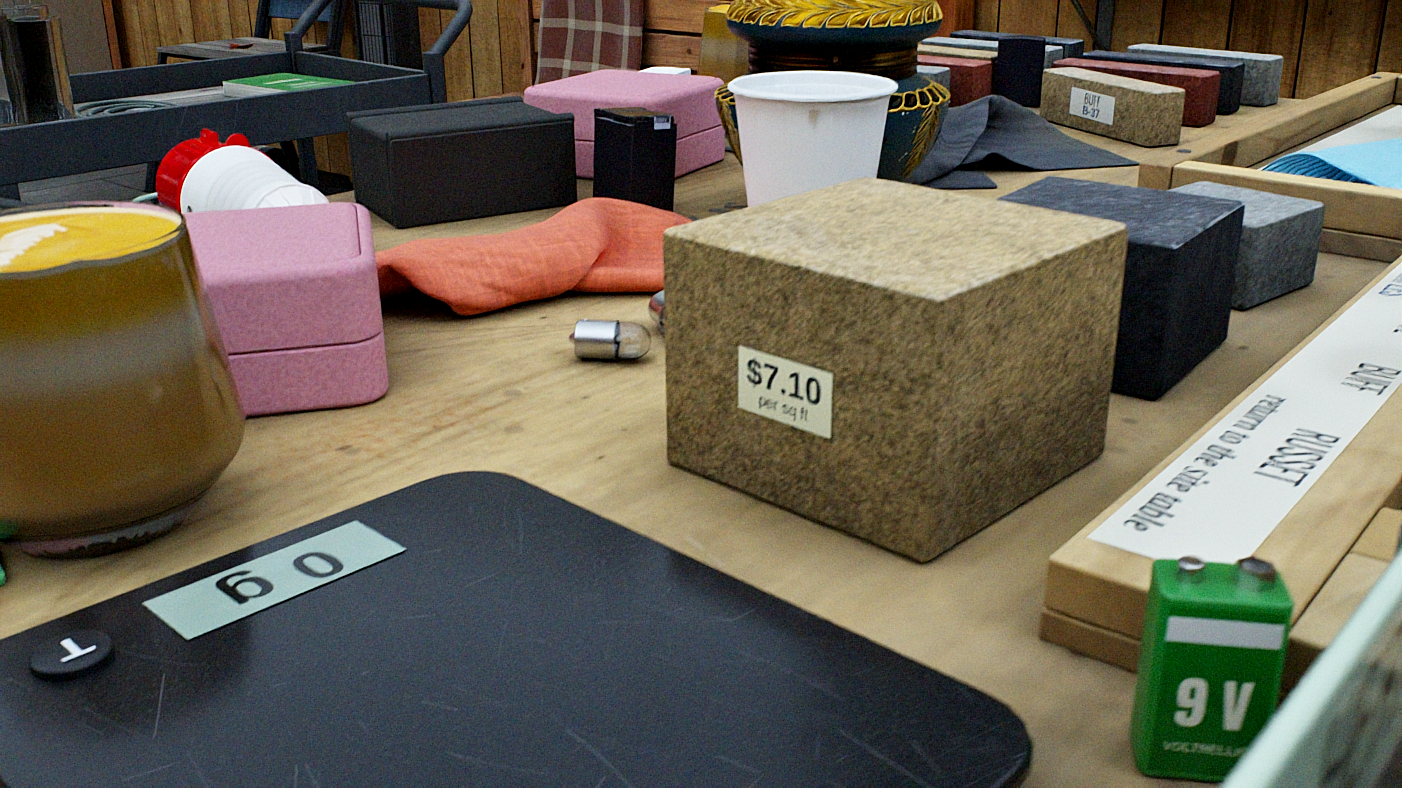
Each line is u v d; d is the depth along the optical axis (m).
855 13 0.668
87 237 0.370
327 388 0.478
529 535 0.352
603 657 0.296
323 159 4.748
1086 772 0.285
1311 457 0.379
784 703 0.279
